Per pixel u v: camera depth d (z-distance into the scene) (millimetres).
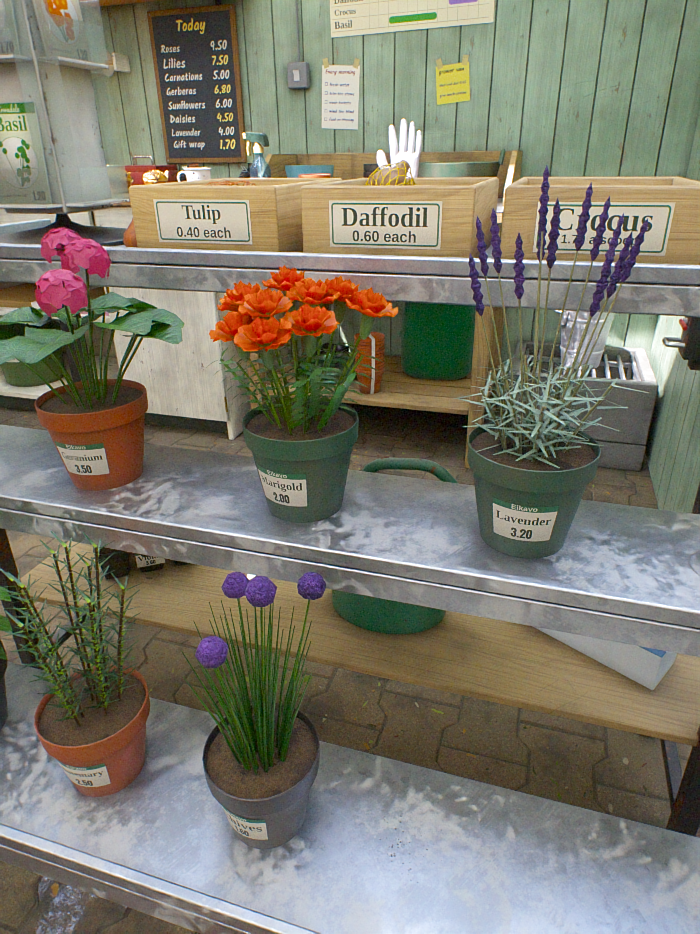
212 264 737
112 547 688
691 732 855
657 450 2073
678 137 2145
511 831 615
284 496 661
